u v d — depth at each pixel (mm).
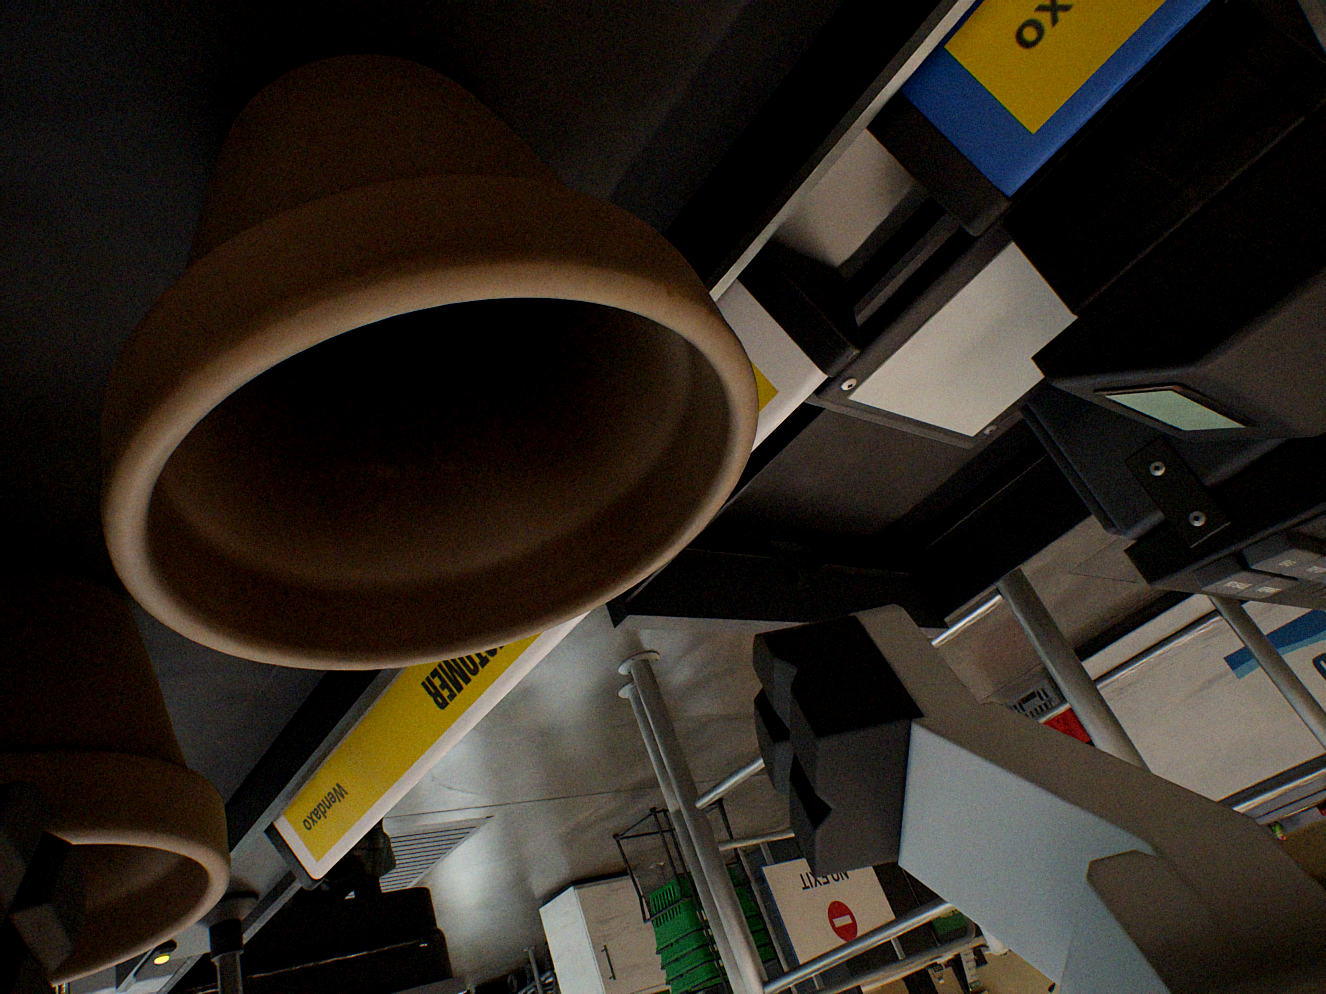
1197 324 246
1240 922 59
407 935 1255
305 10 183
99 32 175
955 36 218
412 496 218
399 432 223
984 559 870
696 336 148
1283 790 2614
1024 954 78
